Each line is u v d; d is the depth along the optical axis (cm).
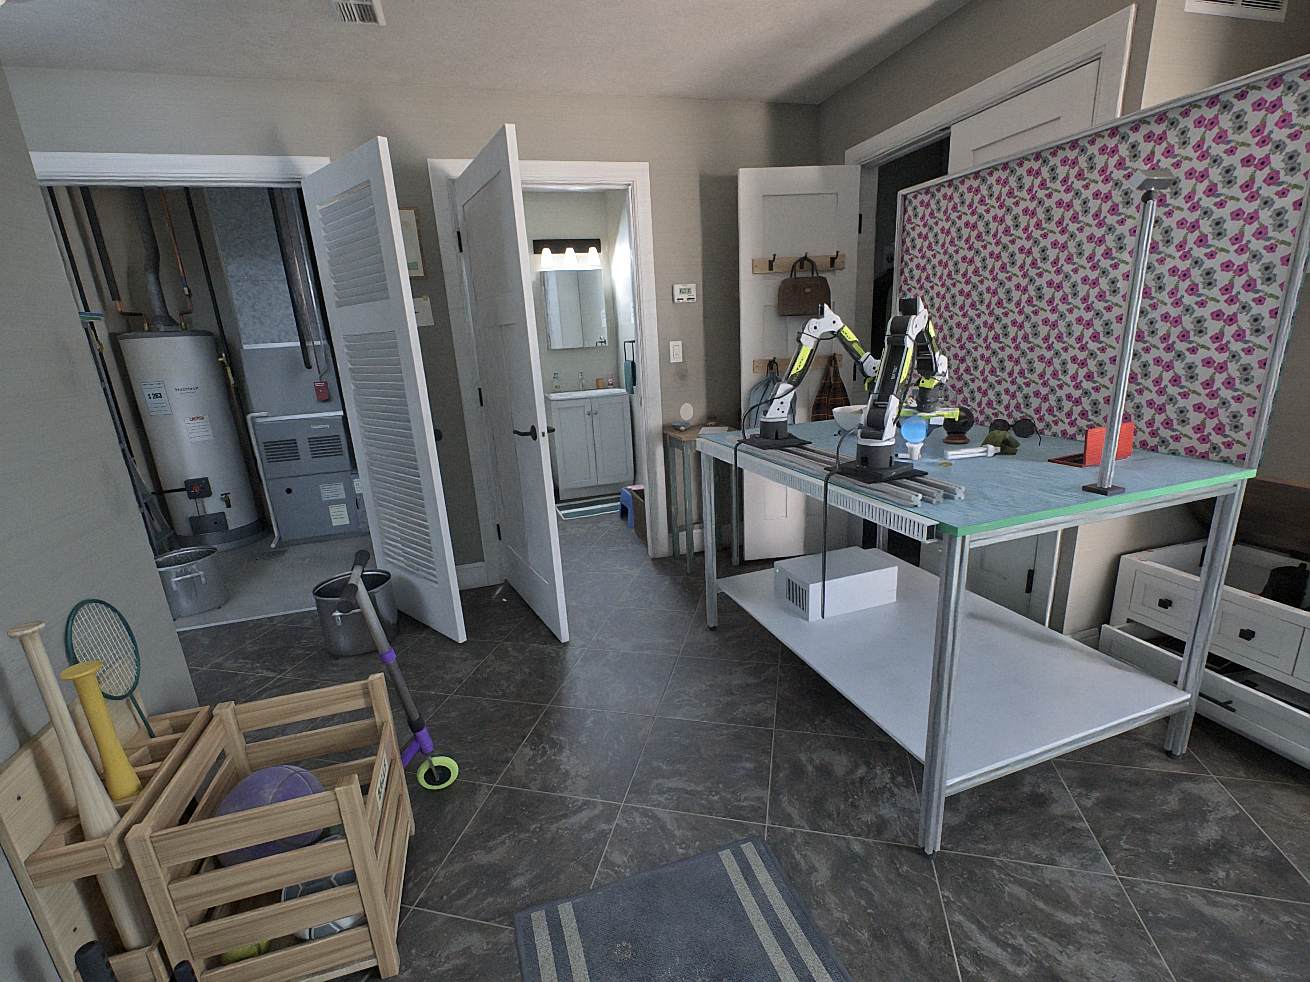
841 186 292.2
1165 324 167.5
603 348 518.9
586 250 492.8
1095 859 146.6
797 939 131.4
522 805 174.3
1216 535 159.1
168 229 413.6
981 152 228.3
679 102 299.8
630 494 418.8
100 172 242.9
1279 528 197.1
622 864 153.0
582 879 149.4
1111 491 137.5
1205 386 161.0
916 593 241.4
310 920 120.6
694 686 227.3
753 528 335.7
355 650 262.8
